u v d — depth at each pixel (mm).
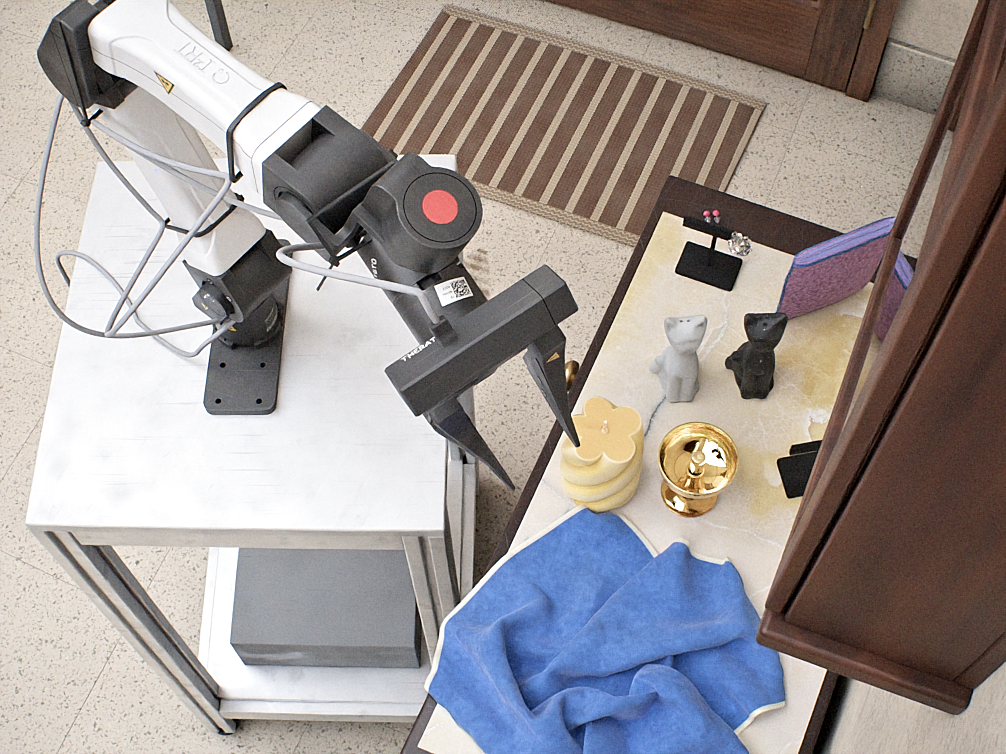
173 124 1043
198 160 1073
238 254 1137
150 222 1355
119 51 914
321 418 1238
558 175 2415
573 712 1045
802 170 2426
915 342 413
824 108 2502
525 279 832
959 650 594
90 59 941
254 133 889
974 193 345
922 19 2319
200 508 1192
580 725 1057
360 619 1742
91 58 941
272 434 1230
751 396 1216
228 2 2664
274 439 1227
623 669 1073
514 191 2397
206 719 1823
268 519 1187
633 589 1113
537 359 898
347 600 1755
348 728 1917
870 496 506
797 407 1217
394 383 809
